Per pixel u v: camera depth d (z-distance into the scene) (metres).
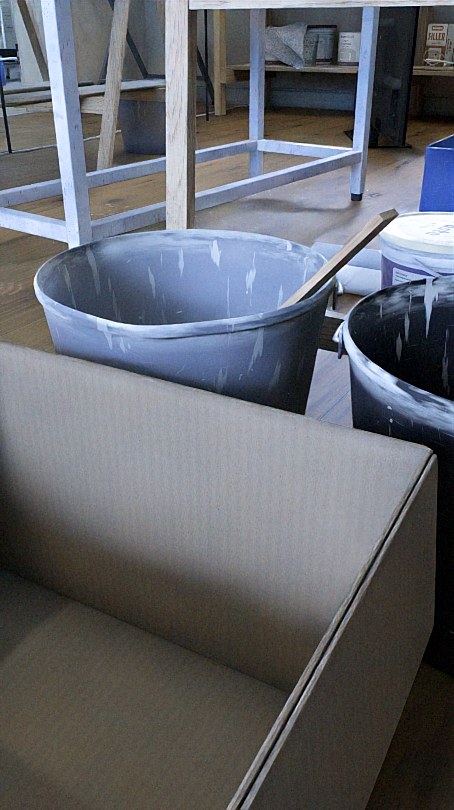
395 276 1.049
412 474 0.399
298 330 0.585
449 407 0.420
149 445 0.492
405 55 2.414
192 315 0.801
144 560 0.548
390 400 0.462
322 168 1.787
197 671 0.550
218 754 0.488
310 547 0.460
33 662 0.559
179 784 0.469
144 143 2.691
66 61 1.099
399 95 2.501
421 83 3.583
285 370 0.599
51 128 3.403
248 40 4.185
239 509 0.477
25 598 0.622
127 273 0.764
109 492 0.533
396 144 2.558
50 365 0.507
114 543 0.557
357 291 1.296
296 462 0.436
